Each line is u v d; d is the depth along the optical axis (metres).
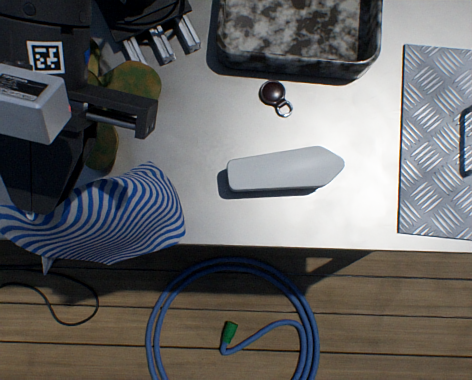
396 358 1.294
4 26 0.207
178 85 0.600
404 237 0.563
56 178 0.262
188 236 0.564
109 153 0.541
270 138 0.587
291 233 0.565
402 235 0.564
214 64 0.605
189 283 1.321
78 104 0.238
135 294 1.329
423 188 0.569
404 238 0.563
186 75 0.603
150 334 1.294
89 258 0.486
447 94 0.591
